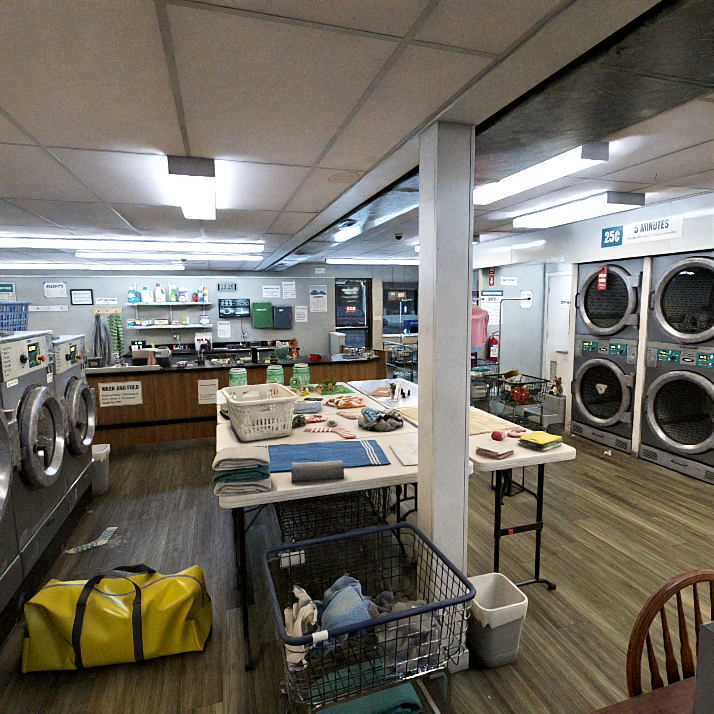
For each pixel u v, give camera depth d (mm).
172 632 2137
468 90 1502
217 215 3670
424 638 1603
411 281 11404
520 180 2999
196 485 4171
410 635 1463
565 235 5393
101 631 2055
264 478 1950
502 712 1851
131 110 1649
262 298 7735
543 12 1109
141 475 4426
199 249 5320
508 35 1205
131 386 4989
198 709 1878
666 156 2812
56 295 6822
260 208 3419
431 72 1397
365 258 9486
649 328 4568
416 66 1361
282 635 1343
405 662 1478
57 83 1440
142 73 1385
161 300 7055
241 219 3852
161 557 3000
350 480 2077
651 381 4575
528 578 2735
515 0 1062
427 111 1687
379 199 2988
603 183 3462
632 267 4721
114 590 2224
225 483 1926
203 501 3835
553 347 7607
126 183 2658
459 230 1820
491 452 2359
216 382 5256
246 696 1938
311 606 1621
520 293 7627
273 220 3935
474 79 1439
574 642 2223
